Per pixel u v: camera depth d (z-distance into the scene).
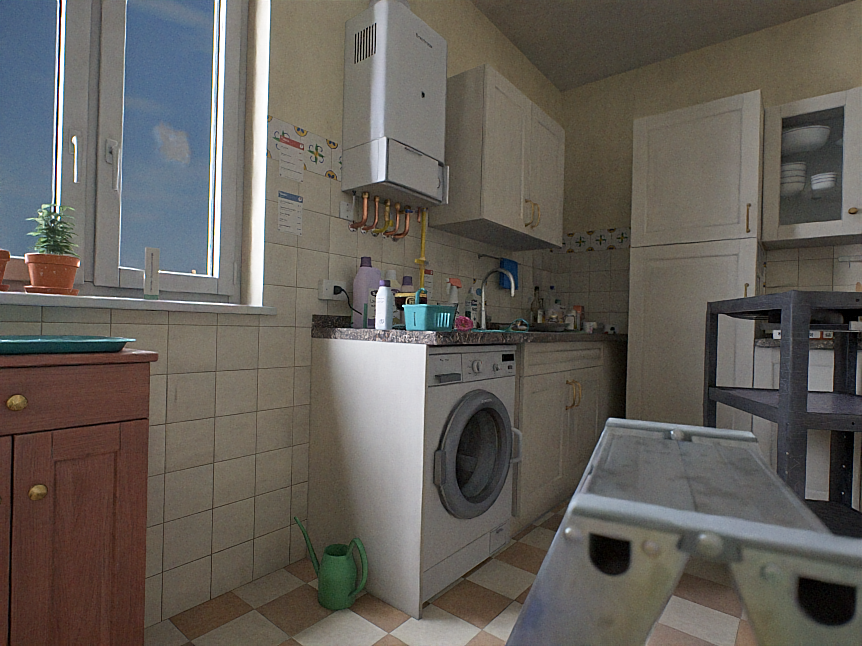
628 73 3.234
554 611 0.387
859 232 2.224
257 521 1.628
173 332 1.397
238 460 1.568
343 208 1.887
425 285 2.324
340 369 1.676
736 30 2.766
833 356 2.091
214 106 1.648
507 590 1.605
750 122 2.301
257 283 1.647
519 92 2.357
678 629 1.416
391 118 1.753
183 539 1.433
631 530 0.362
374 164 1.763
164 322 1.377
